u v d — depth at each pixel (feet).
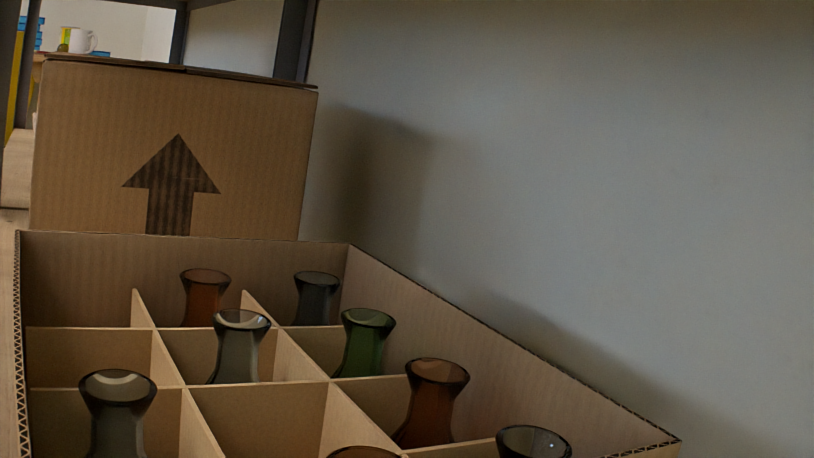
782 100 1.202
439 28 2.307
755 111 1.258
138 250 1.509
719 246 1.327
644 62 1.520
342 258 1.767
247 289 1.660
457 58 2.203
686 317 1.390
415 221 2.383
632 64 1.553
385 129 2.609
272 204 2.022
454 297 2.153
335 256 1.755
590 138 1.669
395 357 1.552
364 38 2.815
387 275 1.596
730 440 1.263
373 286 1.650
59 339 1.211
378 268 1.633
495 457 1.104
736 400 1.262
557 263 1.754
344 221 2.884
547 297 1.780
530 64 1.882
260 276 1.669
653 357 1.461
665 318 1.440
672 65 1.447
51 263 1.417
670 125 1.451
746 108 1.277
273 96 1.947
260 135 1.959
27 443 0.633
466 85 2.152
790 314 1.172
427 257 2.303
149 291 1.543
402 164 2.482
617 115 1.592
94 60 1.716
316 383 1.207
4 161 4.061
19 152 4.476
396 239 2.492
